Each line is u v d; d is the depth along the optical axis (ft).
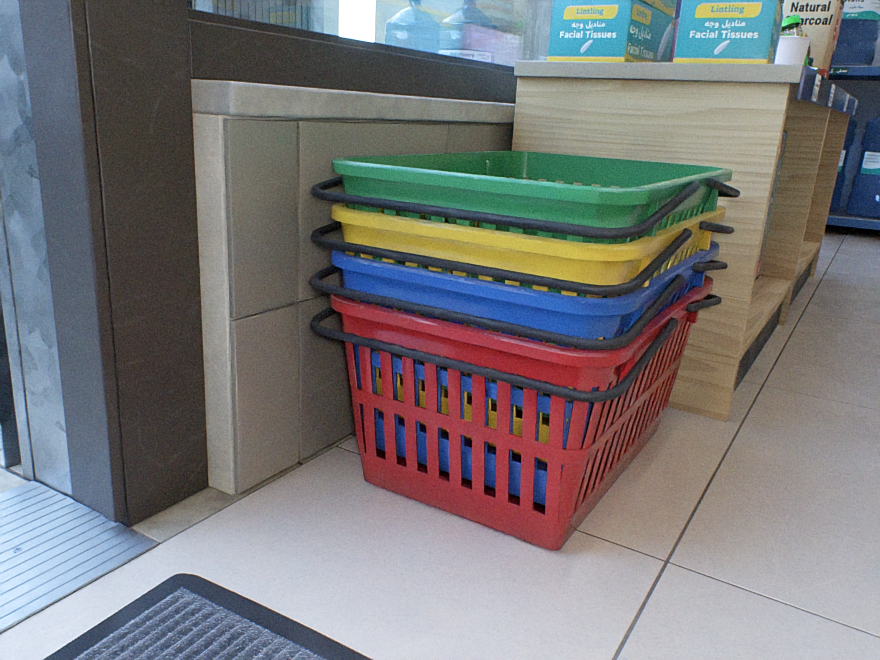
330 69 2.715
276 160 2.381
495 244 2.025
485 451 2.331
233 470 2.533
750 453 3.120
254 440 2.556
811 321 5.305
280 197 2.429
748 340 3.596
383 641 1.907
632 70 3.273
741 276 3.258
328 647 1.863
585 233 1.844
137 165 2.102
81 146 1.955
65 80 1.925
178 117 2.188
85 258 2.057
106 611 1.965
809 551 2.428
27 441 2.540
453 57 3.571
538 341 2.062
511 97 3.999
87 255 2.049
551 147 3.580
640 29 3.454
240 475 2.530
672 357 2.911
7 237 2.331
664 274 2.323
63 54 1.906
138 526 2.351
